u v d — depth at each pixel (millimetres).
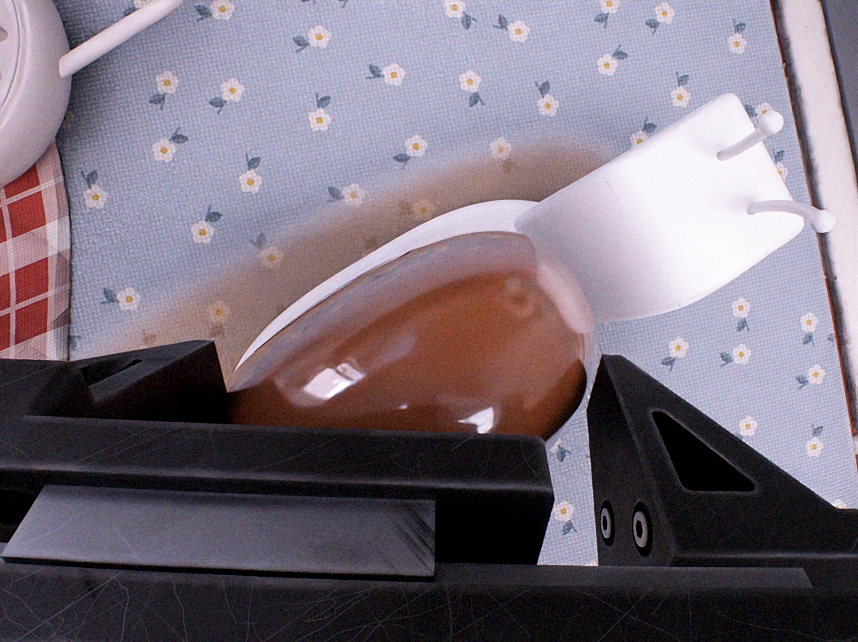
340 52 198
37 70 158
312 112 198
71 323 191
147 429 61
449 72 203
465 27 203
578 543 214
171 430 61
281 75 196
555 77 207
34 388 65
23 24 154
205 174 195
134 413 83
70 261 190
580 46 208
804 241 221
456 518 60
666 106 212
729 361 218
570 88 208
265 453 59
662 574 58
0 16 151
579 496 213
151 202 193
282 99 197
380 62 200
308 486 57
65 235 188
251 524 55
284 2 196
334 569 52
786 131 218
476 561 65
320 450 60
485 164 205
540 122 207
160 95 192
